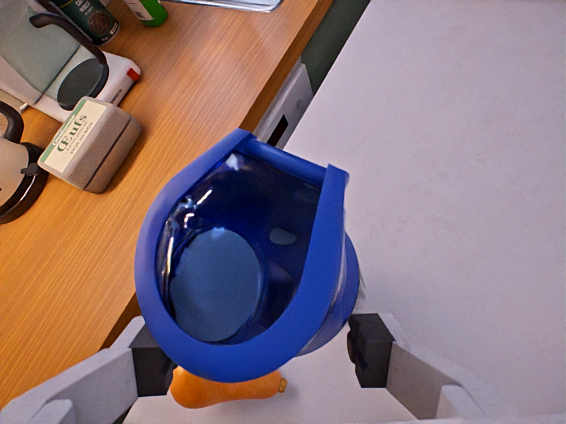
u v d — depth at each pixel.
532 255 0.265
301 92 0.570
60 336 0.408
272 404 0.291
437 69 0.361
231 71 0.485
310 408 0.279
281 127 0.558
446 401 0.062
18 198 0.516
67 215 0.491
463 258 0.282
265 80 0.453
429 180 0.318
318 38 0.580
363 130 0.365
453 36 0.370
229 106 0.458
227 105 0.460
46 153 0.453
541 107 0.307
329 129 0.381
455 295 0.274
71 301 0.424
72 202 0.499
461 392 0.063
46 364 0.399
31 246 0.493
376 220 0.321
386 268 0.301
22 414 0.055
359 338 0.087
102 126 0.439
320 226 0.066
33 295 0.452
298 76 0.538
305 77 0.559
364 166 0.347
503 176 0.296
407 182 0.324
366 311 0.293
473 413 0.058
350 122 0.374
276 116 0.528
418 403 0.076
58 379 0.064
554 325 0.244
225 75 0.486
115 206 0.462
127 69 0.534
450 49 0.365
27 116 0.647
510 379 0.241
